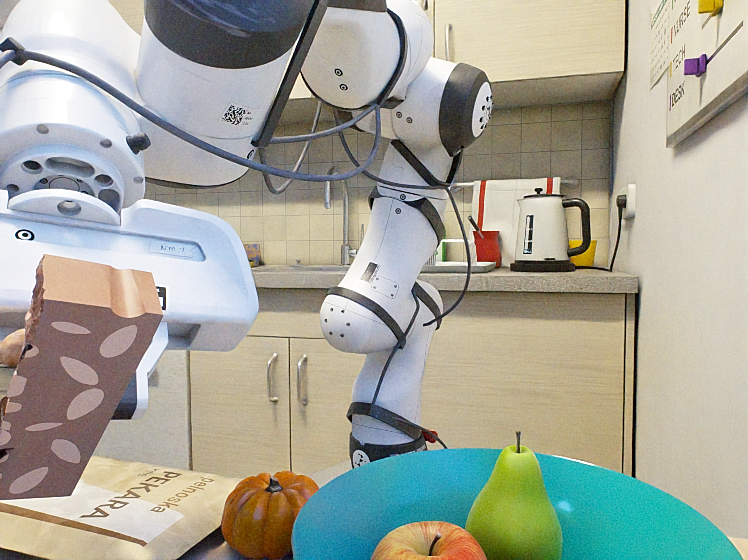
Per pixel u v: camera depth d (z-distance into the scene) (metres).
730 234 0.723
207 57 0.347
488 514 0.379
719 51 0.724
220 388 1.705
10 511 0.467
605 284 1.355
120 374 0.246
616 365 1.395
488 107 0.713
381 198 0.830
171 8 0.331
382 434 0.853
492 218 1.961
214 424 1.717
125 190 0.347
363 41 0.509
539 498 0.376
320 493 0.397
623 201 1.475
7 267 0.263
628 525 0.403
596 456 1.420
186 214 0.329
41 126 0.302
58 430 0.250
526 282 1.405
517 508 0.371
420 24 0.625
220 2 0.327
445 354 1.511
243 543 0.418
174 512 0.463
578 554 0.419
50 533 0.440
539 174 1.966
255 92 0.381
